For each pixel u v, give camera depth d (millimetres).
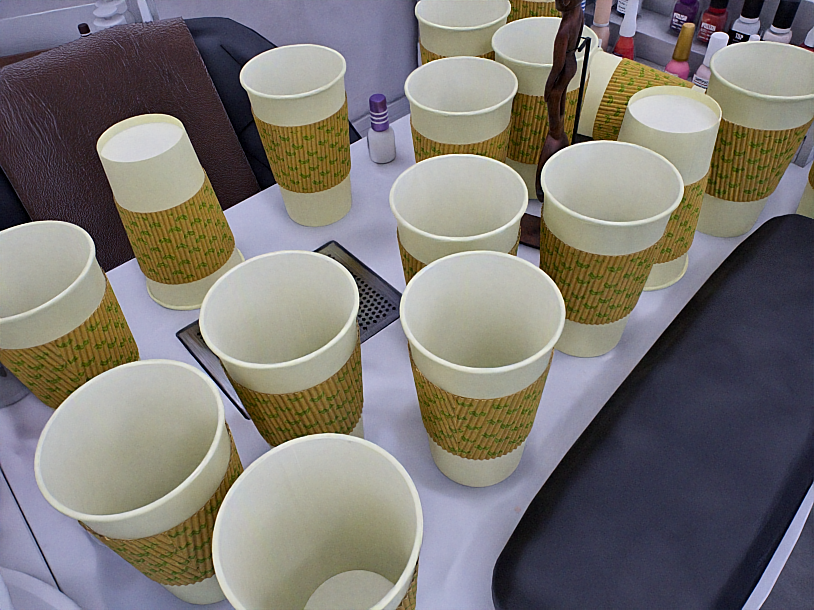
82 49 774
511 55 608
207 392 346
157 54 799
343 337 353
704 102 493
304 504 341
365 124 1974
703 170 487
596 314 468
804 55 526
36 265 453
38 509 454
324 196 612
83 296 404
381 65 1912
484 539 421
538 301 386
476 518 431
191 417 378
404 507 311
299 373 352
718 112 478
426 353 339
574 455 413
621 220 491
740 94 496
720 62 540
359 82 1892
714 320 462
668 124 480
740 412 407
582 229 413
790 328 453
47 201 772
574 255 432
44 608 383
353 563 398
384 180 684
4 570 397
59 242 444
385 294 575
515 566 362
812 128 630
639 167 457
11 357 405
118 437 369
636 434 405
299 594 381
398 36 1896
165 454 398
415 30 1927
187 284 557
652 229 411
